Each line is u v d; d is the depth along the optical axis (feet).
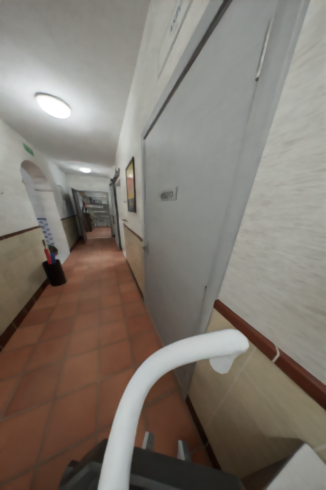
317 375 0.787
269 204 0.899
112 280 6.951
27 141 6.436
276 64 0.740
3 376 2.952
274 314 0.961
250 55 0.893
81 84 3.339
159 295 3.467
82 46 2.544
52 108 3.923
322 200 0.680
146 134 2.764
